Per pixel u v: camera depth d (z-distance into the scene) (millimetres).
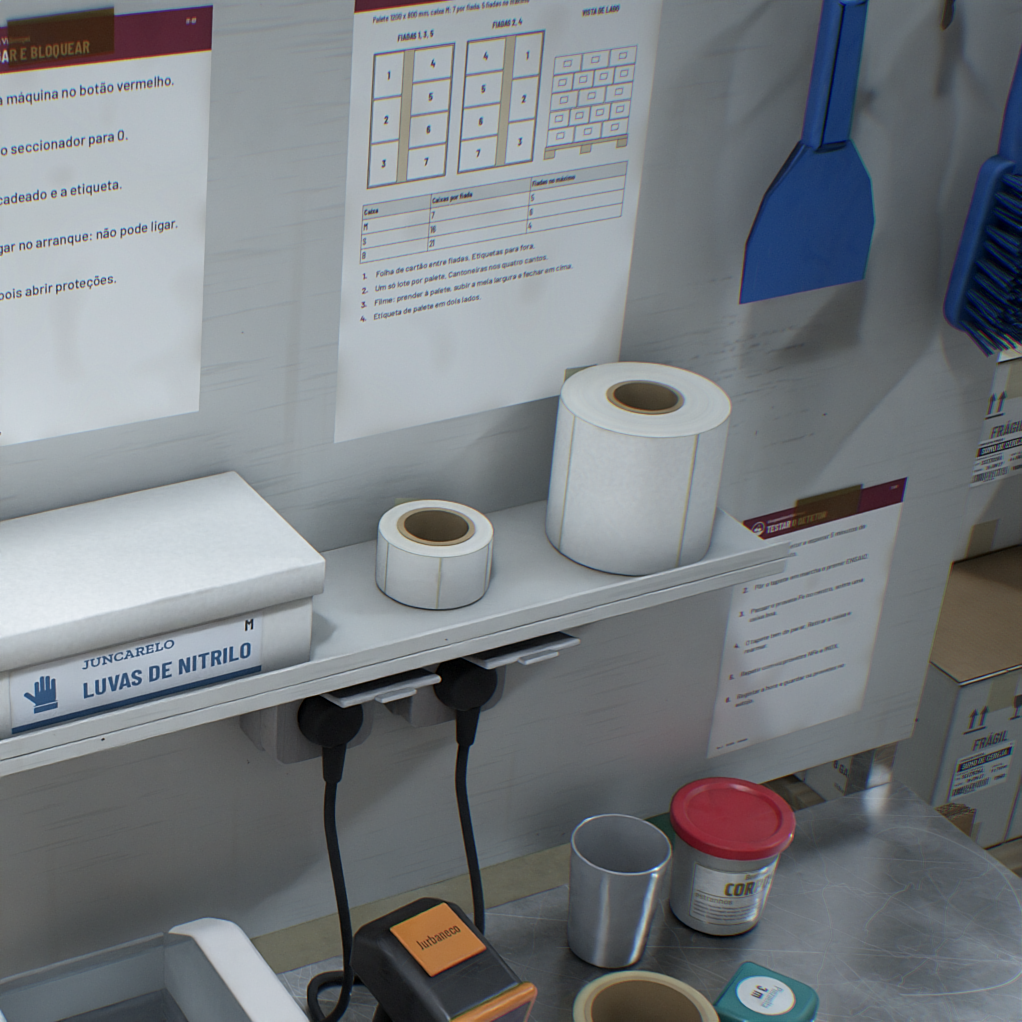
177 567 1182
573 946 1558
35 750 1162
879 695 1660
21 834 1362
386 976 1279
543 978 1540
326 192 1212
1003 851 2873
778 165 1342
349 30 1164
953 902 1608
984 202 1386
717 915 1563
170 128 1148
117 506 1241
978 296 1419
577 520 1316
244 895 1475
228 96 1154
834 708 1643
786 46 1296
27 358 1184
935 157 1395
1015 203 1365
